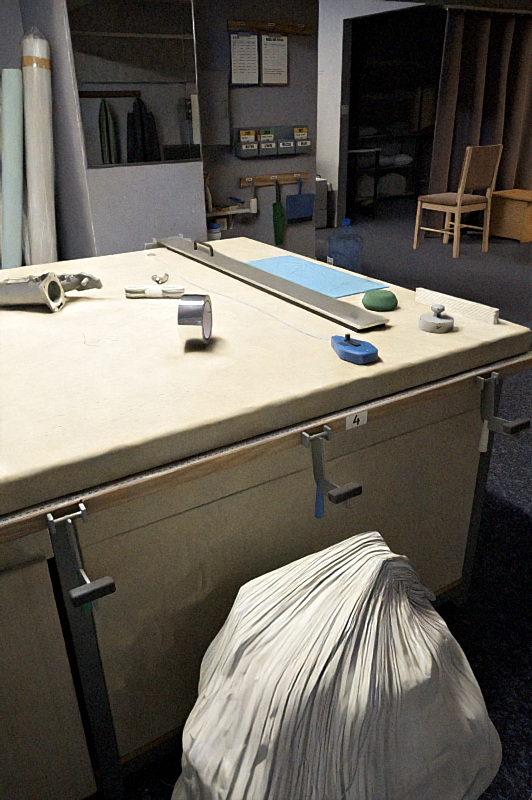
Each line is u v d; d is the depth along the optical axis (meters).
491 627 1.676
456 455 1.447
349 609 0.835
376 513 1.369
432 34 8.286
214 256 1.967
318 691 0.788
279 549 1.246
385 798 0.812
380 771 0.802
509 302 4.308
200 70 4.254
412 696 0.828
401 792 0.827
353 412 1.140
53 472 0.890
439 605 1.660
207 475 1.010
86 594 0.840
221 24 4.215
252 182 4.688
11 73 3.218
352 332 1.366
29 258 3.745
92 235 3.454
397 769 0.818
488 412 1.314
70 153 3.432
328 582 0.882
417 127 8.720
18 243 3.459
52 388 1.127
